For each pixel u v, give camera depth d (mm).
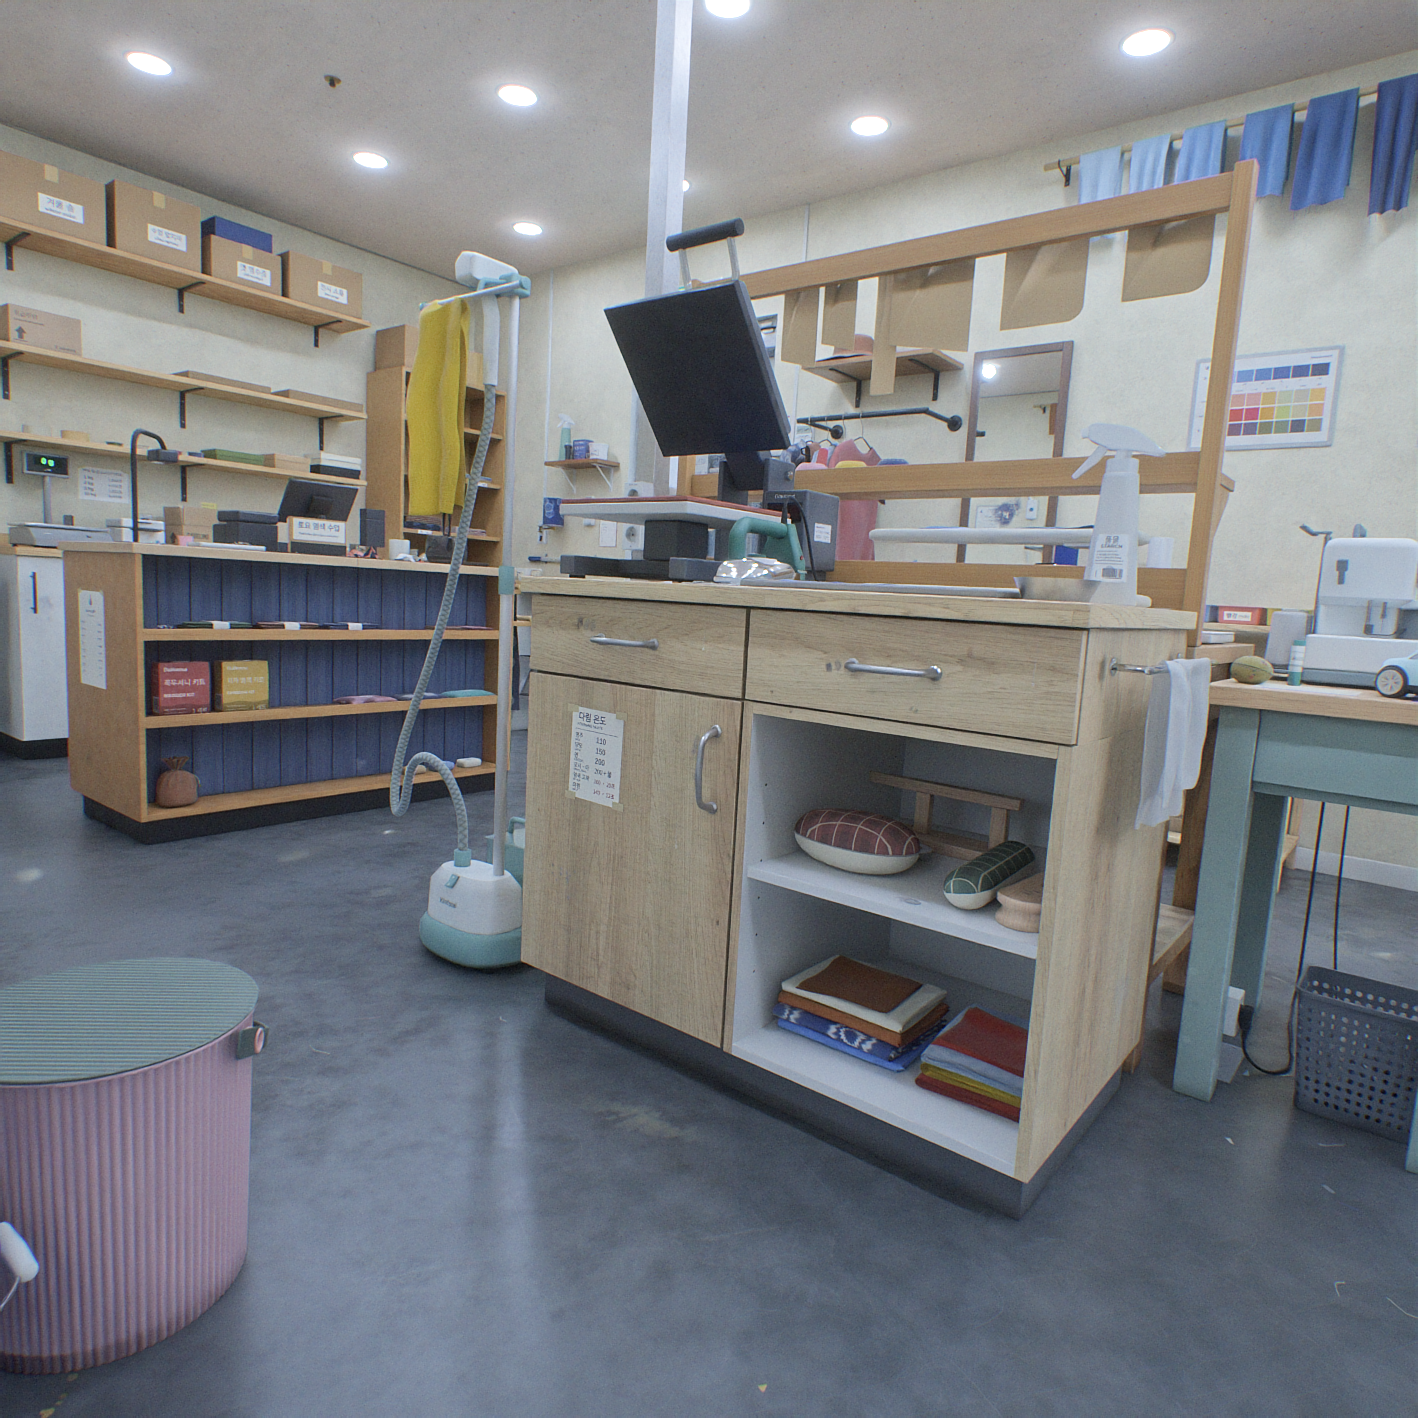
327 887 2530
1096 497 3636
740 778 1501
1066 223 1701
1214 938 1629
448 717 3766
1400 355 3022
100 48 3360
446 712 3755
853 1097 1406
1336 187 2995
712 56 3199
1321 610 1815
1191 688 1350
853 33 3026
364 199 4583
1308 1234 1311
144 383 4478
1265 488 3281
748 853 1517
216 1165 1060
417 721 3654
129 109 3802
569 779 1751
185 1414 938
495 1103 1528
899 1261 1212
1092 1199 1363
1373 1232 1324
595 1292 1130
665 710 1590
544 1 2948
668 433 1938
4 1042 987
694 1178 1361
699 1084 1622
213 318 4718
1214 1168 1457
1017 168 3744
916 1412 987
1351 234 3082
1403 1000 1660
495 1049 1704
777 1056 1514
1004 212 3788
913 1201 1336
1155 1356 1080
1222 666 1978
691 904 1581
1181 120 3371
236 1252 1119
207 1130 1038
